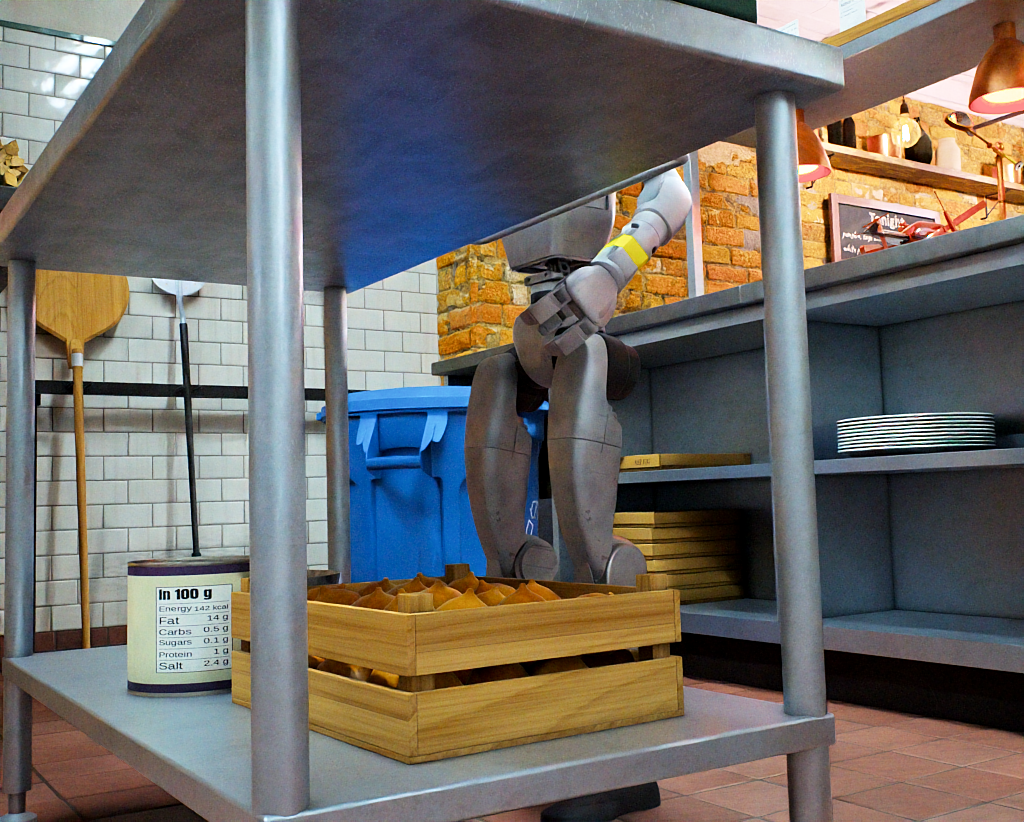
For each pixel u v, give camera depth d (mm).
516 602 1034
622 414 3480
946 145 5916
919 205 5991
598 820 1609
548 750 952
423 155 1288
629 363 1712
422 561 2660
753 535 3156
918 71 2652
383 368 4181
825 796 1060
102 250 1702
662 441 3495
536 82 1074
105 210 1479
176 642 1289
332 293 2029
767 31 1066
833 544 2650
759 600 3097
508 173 1368
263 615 790
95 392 3496
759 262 5308
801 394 1090
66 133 1237
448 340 4260
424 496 2668
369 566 2687
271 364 805
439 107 1133
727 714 1084
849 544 2680
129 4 3797
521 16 927
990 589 2530
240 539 3831
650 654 1082
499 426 1845
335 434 2007
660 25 993
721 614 2763
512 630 981
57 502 3526
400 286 4251
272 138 819
